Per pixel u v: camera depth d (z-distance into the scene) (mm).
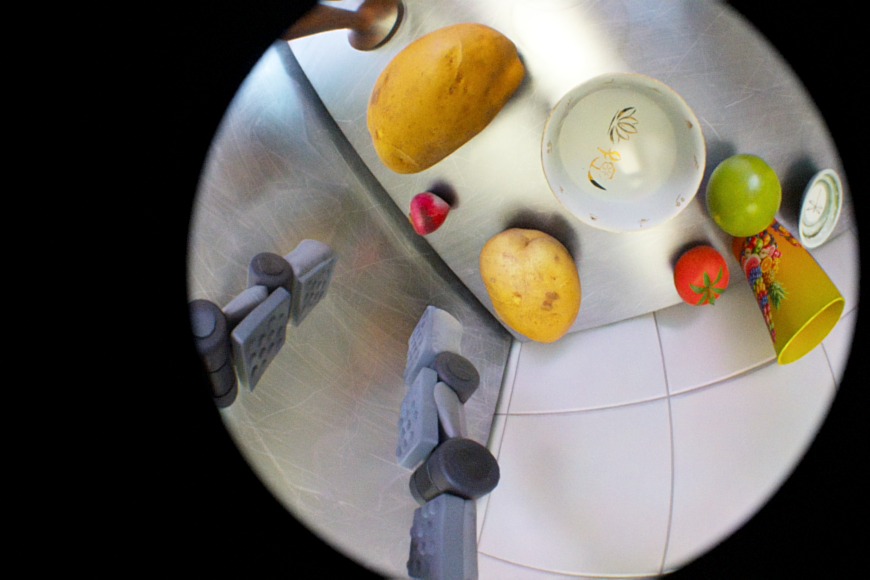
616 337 297
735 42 74
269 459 59
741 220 120
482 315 320
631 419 210
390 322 201
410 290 233
